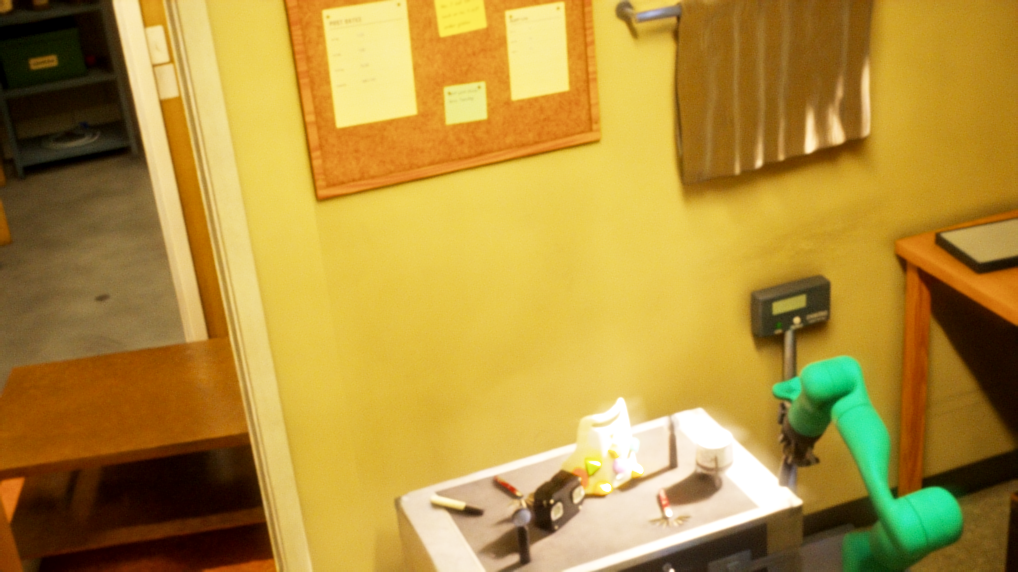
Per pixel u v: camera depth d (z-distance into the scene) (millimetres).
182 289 4610
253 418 3030
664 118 3061
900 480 3693
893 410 3649
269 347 2915
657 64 3003
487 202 2983
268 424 2985
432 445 3172
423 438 3156
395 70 2782
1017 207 3533
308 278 2901
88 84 7371
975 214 3491
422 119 2844
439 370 3102
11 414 3858
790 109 3076
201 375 3970
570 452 3104
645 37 2967
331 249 2894
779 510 2836
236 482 3957
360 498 3157
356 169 2834
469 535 2850
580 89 2947
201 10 2597
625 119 3027
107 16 6880
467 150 2907
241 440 3662
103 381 3989
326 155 2799
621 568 2734
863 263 3422
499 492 2983
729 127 3013
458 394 3144
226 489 3928
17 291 5752
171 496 3920
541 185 3015
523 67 2880
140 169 7026
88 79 6965
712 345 3351
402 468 3167
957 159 3402
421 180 2908
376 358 3032
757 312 3288
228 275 2834
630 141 3052
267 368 2931
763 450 3540
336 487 3123
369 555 3226
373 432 3102
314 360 2980
